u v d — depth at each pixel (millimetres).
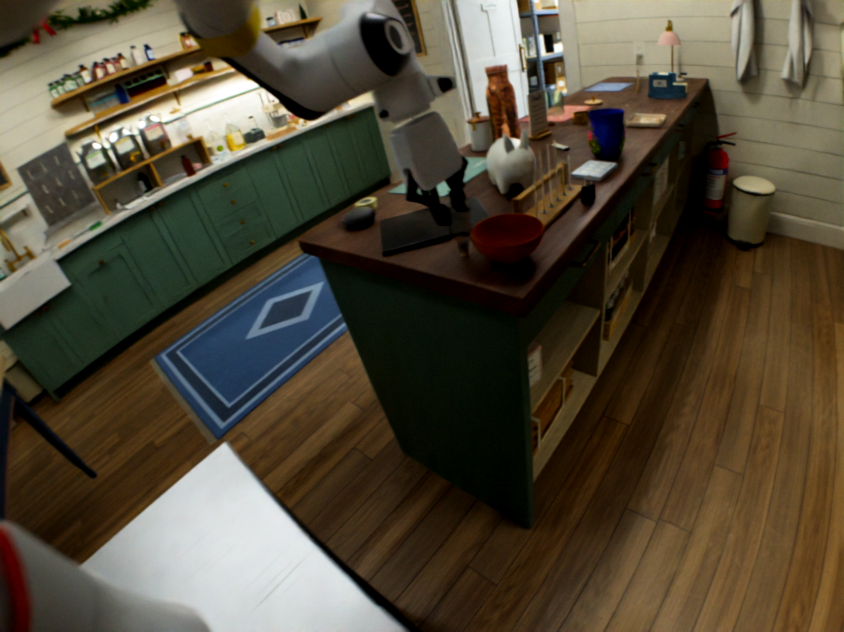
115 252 2380
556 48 3706
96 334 2403
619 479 1174
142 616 245
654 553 956
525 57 3345
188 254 2796
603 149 921
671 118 1187
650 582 896
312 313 2410
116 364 2497
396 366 1035
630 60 2048
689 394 1348
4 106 1874
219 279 3101
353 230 903
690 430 1232
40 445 1927
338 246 849
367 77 431
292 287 2754
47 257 2312
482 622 933
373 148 3859
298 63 431
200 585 346
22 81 1912
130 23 2346
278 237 3353
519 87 3496
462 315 714
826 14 1166
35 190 2212
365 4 431
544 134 1207
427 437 1198
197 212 2769
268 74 407
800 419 1105
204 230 2850
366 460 1473
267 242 3286
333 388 1837
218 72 2863
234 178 2906
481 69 3041
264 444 1638
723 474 1068
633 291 1726
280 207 3294
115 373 2401
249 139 3255
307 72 431
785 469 997
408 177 591
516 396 750
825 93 1396
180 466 1617
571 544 1052
